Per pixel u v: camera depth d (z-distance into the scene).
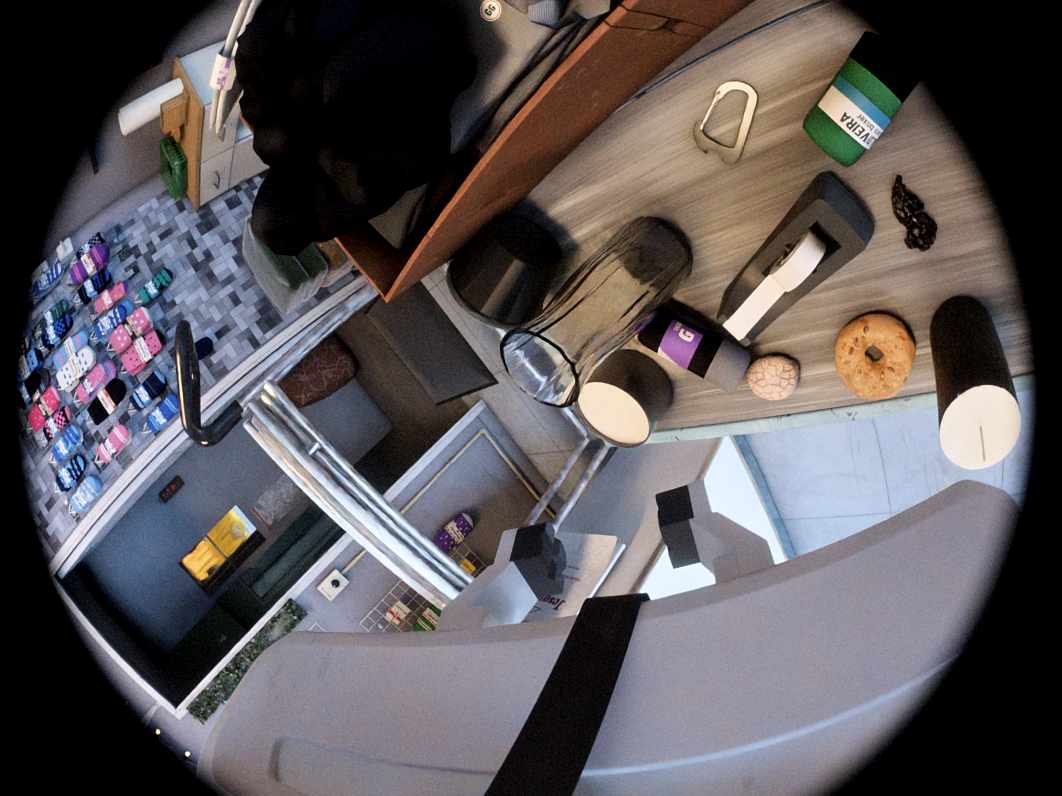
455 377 2.214
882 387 0.327
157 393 1.280
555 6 0.163
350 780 0.062
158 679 1.659
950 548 0.051
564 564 0.138
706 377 0.436
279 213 0.328
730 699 0.055
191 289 1.472
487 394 2.146
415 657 0.090
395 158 0.252
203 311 1.501
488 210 0.414
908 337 0.289
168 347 1.394
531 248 0.466
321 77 0.223
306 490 1.016
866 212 0.260
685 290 0.442
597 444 1.876
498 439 2.220
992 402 0.172
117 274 1.252
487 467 2.170
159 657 1.843
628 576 1.014
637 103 0.337
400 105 0.207
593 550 1.117
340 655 0.098
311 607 1.577
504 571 0.122
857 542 0.068
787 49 0.222
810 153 0.273
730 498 1.231
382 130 0.224
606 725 0.060
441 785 0.059
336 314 0.906
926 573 0.051
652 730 0.056
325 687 0.088
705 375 0.435
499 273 0.452
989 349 0.186
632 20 0.169
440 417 2.624
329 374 2.719
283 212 0.328
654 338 0.447
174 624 1.996
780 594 0.068
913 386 0.322
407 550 0.809
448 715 0.073
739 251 0.376
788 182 0.303
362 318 2.451
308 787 0.060
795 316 0.378
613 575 1.049
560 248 0.491
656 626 0.075
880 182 0.245
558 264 0.470
